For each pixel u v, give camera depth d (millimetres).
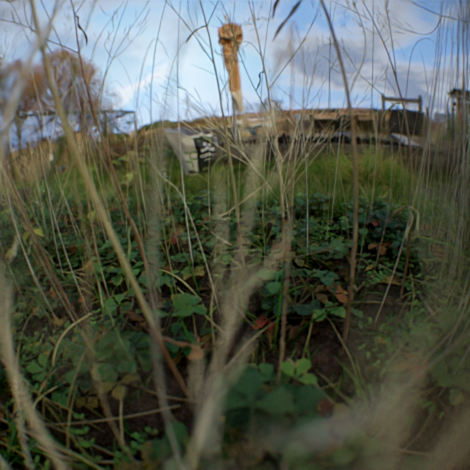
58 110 152
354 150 242
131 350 306
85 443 195
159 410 276
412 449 179
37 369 258
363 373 309
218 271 91
